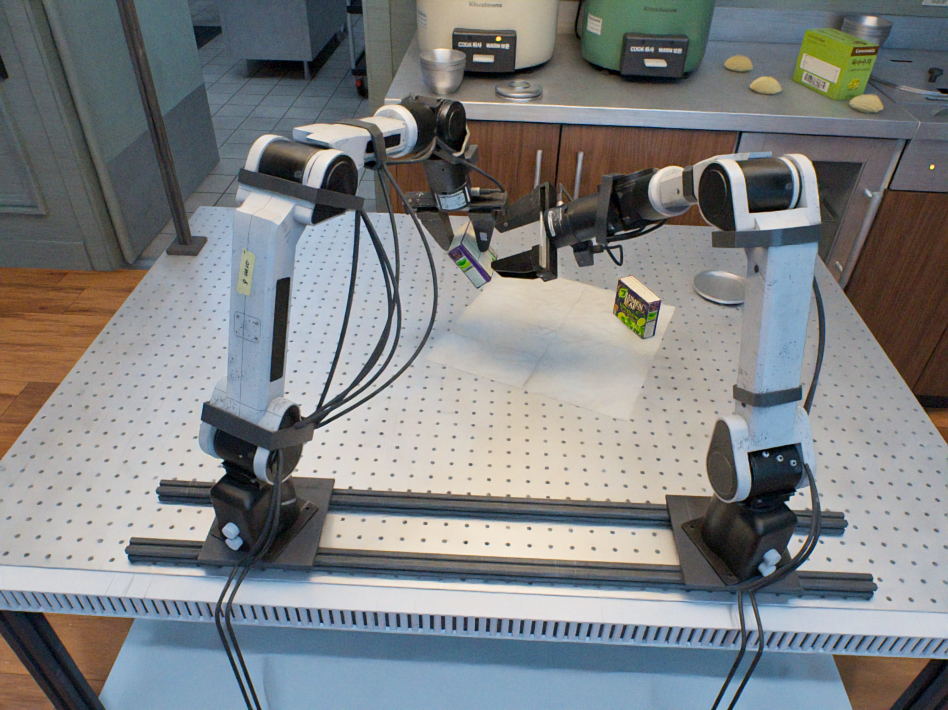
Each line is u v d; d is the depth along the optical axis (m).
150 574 0.790
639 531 0.850
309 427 0.743
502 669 1.216
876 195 1.596
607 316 1.210
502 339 1.151
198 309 1.201
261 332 0.674
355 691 1.180
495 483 0.906
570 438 0.974
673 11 1.592
